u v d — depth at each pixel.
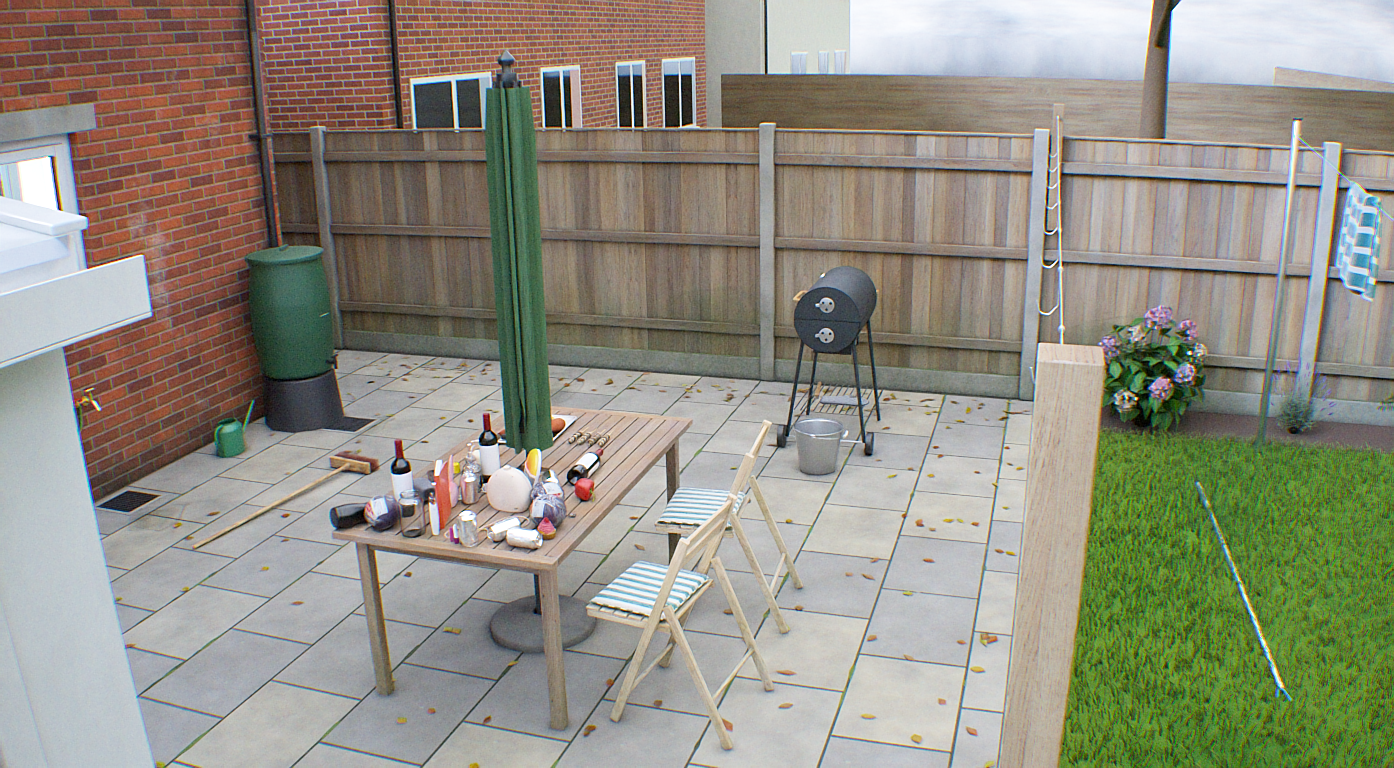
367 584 4.149
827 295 6.526
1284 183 6.759
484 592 5.133
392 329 9.136
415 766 3.863
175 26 6.469
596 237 8.303
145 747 1.477
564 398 7.901
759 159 7.760
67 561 1.333
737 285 8.129
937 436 7.026
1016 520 5.782
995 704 4.174
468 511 3.912
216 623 4.837
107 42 5.966
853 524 5.791
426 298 8.942
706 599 5.046
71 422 1.328
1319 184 6.692
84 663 1.365
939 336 7.770
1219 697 4.123
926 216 7.566
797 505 6.042
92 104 5.911
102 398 6.190
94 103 5.929
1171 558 5.248
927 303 7.744
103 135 6.021
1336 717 3.942
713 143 7.860
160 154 6.472
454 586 5.192
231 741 3.981
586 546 5.596
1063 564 1.354
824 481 6.357
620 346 8.550
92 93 5.906
